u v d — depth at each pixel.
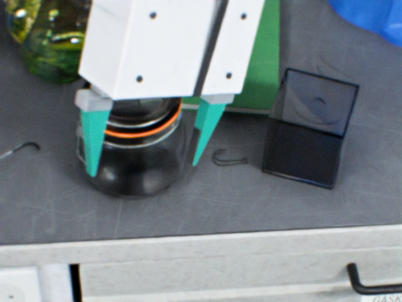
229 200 1.021
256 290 1.111
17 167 1.032
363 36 1.190
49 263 0.996
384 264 1.094
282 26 1.192
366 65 1.158
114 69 0.739
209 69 0.787
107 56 0.744
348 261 1.082
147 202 1.013
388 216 1.020
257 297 1.115
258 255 1.057
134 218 1.000
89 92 0.761
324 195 1.032
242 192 1.028
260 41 1.155
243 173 1.044
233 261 1.058
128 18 0.718
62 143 1.056
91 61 0.761
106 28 0.741
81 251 0.987
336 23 1.202
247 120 1.091
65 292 1.096
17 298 1.079
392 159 1.069
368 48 1.177
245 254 1.057
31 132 1.064
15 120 1.073
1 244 0.972
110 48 0.740
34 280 1.058
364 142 1.081
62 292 1.096
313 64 1.153
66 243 0.980
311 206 1.022
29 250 0.977
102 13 0.743
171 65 0.761
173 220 1.001
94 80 0.761
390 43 1.186
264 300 1.121
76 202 1.008
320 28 1.194
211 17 0.762
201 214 1.007
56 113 1.083
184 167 1.045
